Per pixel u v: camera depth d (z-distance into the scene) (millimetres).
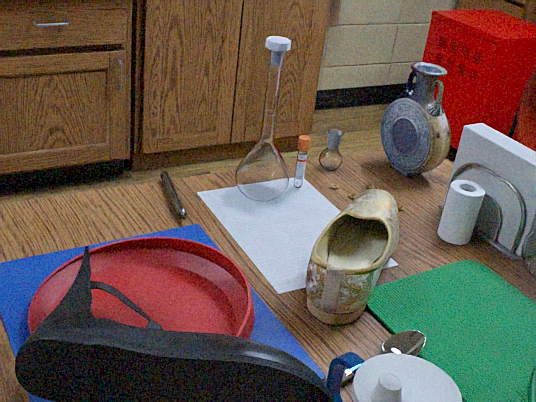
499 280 799
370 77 3305
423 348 677
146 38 2216
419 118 973
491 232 885
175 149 2486
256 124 2612
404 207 942
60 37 2019
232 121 2547
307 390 519
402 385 497
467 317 730
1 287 692
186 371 510
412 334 683
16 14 1923
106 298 691
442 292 766
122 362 513
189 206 882
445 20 2737
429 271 801
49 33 1997
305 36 2515
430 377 508
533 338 709
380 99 3403
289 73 2565
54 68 2059
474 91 2673
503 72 2595
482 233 894
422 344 670
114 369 516
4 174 2175
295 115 2679
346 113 3247
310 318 708
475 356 674
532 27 2748
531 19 2946
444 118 972
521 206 825
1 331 638
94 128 2233
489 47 2565
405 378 504
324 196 945
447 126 972
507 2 2999
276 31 2446
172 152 2534
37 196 2273
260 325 686
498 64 2556
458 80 2737
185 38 2291
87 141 2245
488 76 2598
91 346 505
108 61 2131
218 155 2641
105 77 2162
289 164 1022
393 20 3196
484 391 631
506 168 844
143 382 518
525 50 2598
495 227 877
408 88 1005
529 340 705
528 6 2920
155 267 747
